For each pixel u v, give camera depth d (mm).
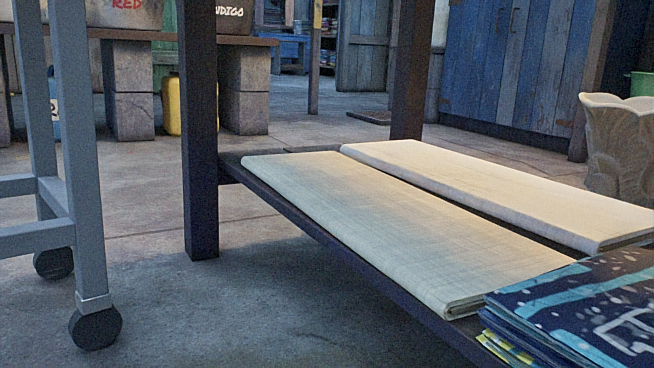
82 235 666
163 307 848
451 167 903
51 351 718
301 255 1082
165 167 1730
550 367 350
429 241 567
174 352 730
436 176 835
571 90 2212
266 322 820
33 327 773
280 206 743
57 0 582
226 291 913
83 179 650
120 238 1121
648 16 2285
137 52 2012
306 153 976
